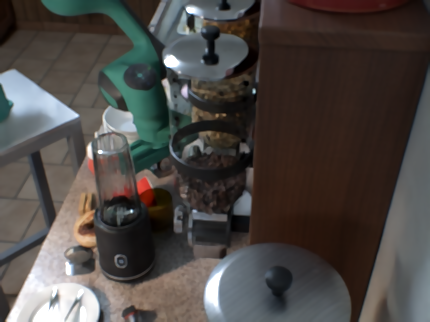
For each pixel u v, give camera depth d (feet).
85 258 3.759
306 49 2.005
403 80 2.047
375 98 2.107
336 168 2.341
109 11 3.865
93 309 3.462
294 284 2.004
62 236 4.024
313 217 2.536
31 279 3.707
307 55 2.020
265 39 1.953
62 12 3.710
